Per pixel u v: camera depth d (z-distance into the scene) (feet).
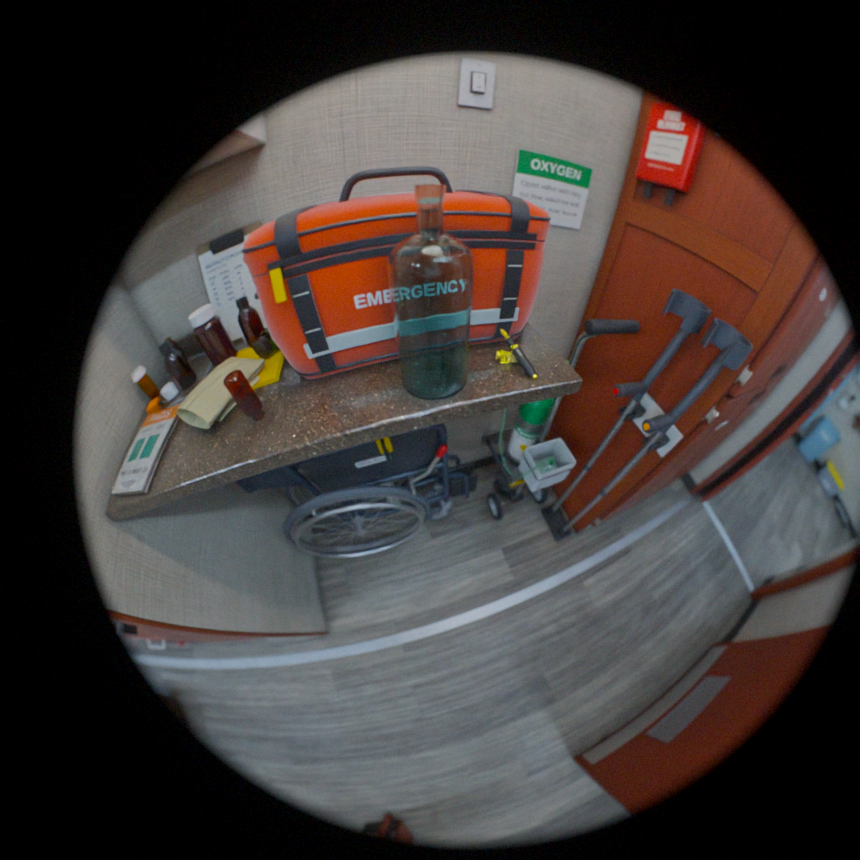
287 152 0.711
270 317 0.799
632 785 1.043
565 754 2.035
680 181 0.932
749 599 3.143
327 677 2.521
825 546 3.538
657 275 1.628
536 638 3.098
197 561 1.251
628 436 2.573
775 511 4.329
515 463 3.480
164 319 1.022
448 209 0.731
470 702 2.545
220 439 0.894
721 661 2.183
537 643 3.056
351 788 1.520
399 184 1.171
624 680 2.653
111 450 0.665
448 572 3.606
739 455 3.333
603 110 0.834
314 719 2.102
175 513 1.167
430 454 2.588
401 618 3.166
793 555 3.556
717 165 0.664
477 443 4.032
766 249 0.733
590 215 1.676
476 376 1.186
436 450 2.571
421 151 1.019
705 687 1.911
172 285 0.906
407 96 0.665
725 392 1.453
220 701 1.806
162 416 0.899
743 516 4.260
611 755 1.694
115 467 0.686
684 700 1.953
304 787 1.339
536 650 2.997
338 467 2.216
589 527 4.115
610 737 2.072
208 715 1.562
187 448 0.847
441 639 3.044
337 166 0.926
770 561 3.557
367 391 1.094
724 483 3.823
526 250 0.954
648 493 3.489
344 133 0.759
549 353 1.349
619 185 1.436
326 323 0.910
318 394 1.073
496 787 1.747
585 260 2.073
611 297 2.194
